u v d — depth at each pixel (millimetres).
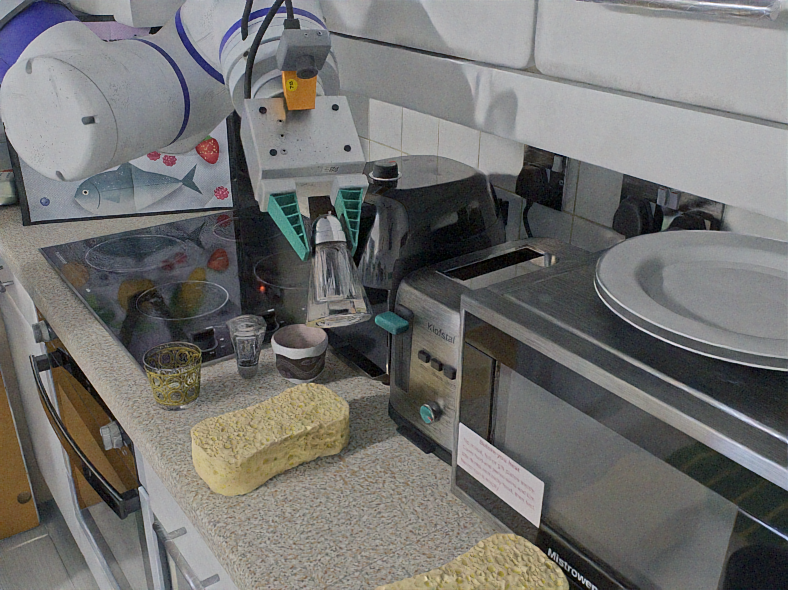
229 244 1500
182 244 1497
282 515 825
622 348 645
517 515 755
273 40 642
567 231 1108
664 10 554
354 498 851
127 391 1038
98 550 1599
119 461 1212
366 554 776
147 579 1262
